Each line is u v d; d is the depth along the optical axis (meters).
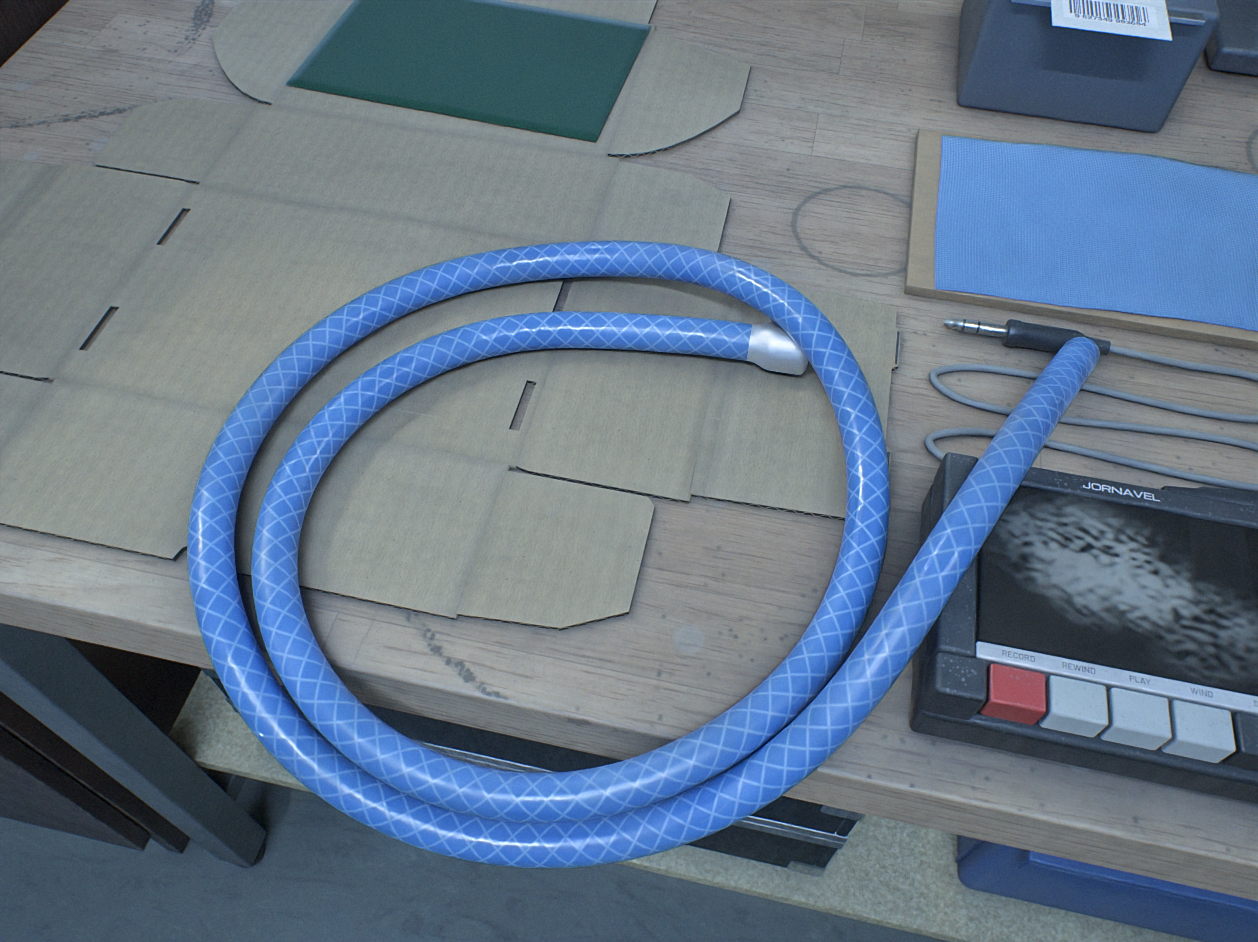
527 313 0.465
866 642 0.343
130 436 0.439
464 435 0.442
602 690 0.376
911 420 0.455
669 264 0.472
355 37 0.621
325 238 0.516
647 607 0.397
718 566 0.408
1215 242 0.519
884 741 0.366
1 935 1.051
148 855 1.100
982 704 0.335
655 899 1.082
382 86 0.591
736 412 0.452
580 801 0.344
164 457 0.432
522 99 0.586
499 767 0.796
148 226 0.519
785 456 0.438
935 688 0.335
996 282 0.499
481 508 0.420
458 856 0.365
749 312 0.489
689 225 0.526
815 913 1.076
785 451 0.439
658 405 0.454
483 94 0.588
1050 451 0.445
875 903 0.848
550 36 0.625
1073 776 0.359
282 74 0.600
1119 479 0.437
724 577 0.405
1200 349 0.483
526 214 0.529
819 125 0.583
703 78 0.604
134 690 0.948
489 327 0.457
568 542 0.410
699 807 0.352
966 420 0.455
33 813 0.977
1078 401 0.463
